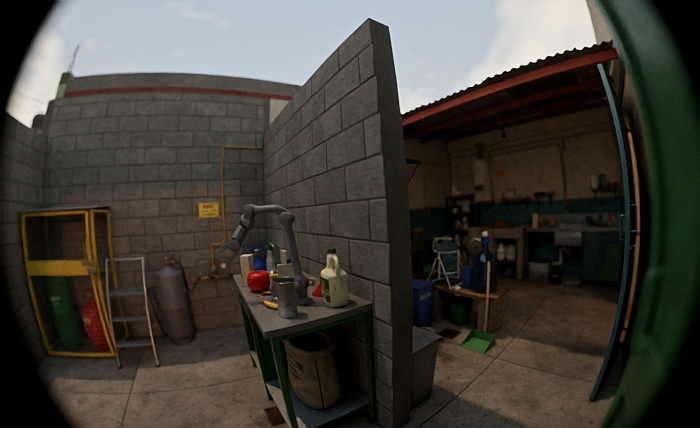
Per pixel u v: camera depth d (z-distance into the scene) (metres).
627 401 0.162
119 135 1.916
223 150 2.669
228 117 2.702
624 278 0.768
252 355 1.711
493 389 1.264
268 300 1.232
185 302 2.099
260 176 2.925
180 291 2.054
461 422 1.038
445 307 2.604
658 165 0.206
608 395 0.704
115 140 1.888
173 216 2.309
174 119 2.314
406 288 1.129
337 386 1.163
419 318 2.389
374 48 1.101
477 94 1.886
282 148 2.271
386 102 1.118
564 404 0.855
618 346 1.078
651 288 0.211
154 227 2.170
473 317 2.496
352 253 1.315
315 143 1.646
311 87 1.699
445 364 1.714
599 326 1.481
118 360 1.270
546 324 1.910
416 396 1.264
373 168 1.139
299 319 1.010
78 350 1.181
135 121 2.027
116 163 1.907
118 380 1.088
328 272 1.169
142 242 2.073
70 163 1.527
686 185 0.130
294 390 1.233
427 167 4.709
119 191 1.933
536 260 3.267
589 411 0.686
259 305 1.172
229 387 1.443
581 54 1.053
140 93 2.035
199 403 1.180
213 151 2.599
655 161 0.210
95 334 1.343
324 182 1.553
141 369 1.354
